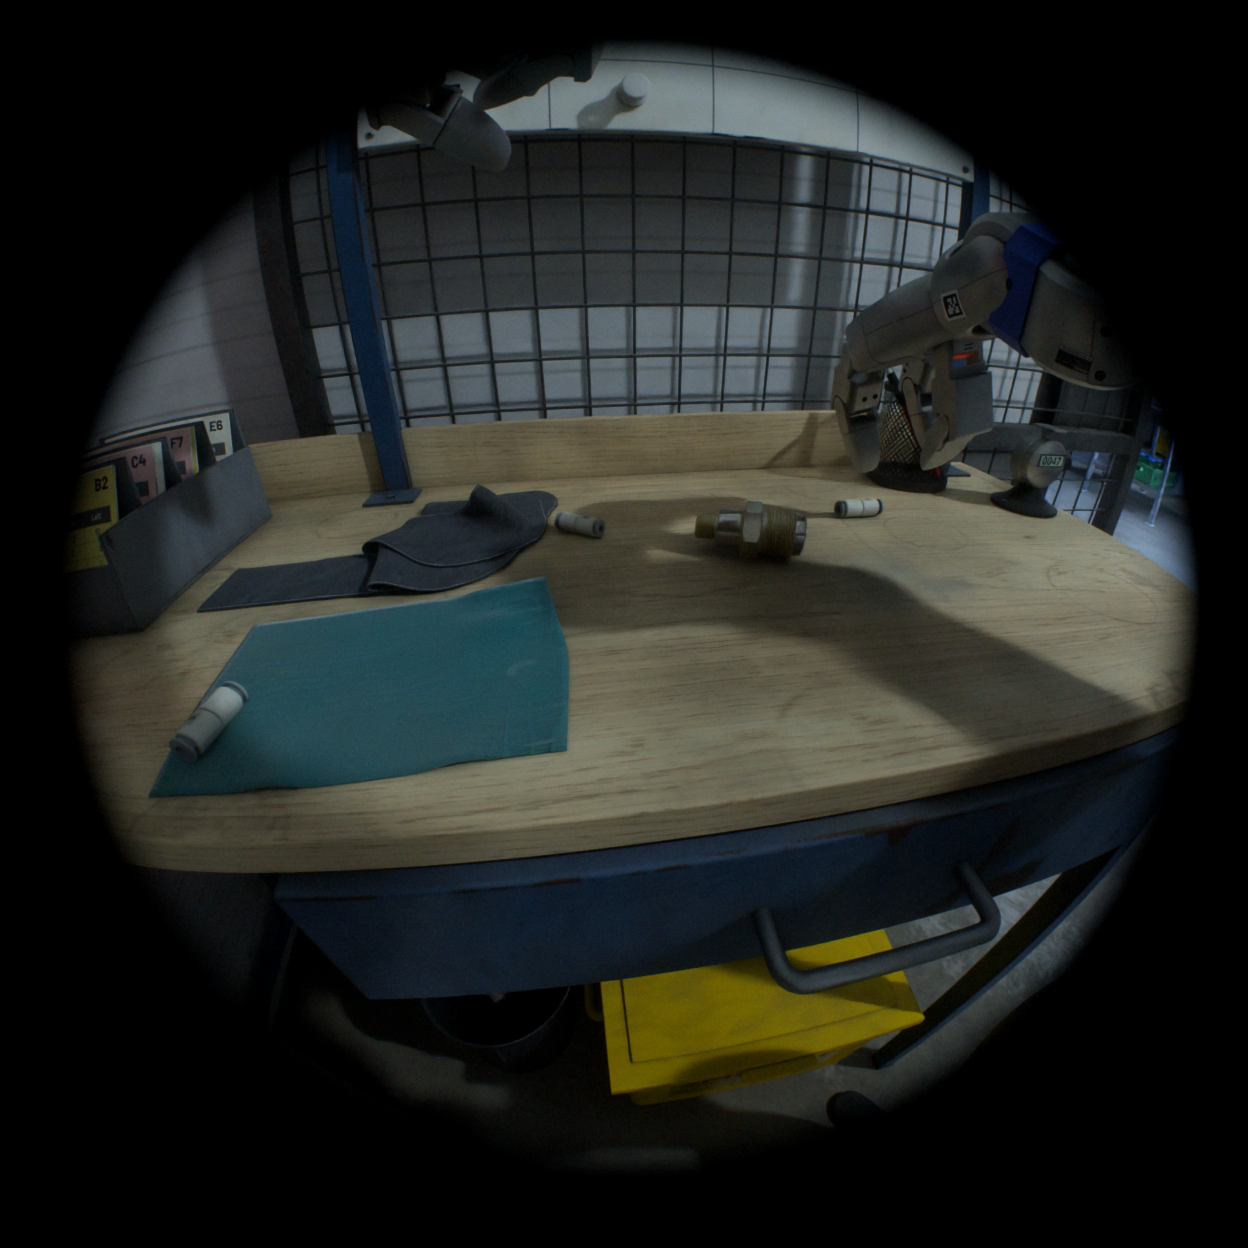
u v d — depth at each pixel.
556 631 0.273
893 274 0.527
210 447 0.361
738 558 0.354
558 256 0.483
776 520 0.332
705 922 0.218
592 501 0.459
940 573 0.331
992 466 0.676
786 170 0.460
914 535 0.386
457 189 0.437
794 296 0.531
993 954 0.495
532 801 0.183
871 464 0.356
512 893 0.184
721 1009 0.598
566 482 0.509
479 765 0.198
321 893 0.174
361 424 0.512
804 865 0.202
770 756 0.200
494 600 0.298
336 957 0.200
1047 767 0.209
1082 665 0.242
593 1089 0.731
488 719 0.218
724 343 0.520
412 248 0.459
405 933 0.193
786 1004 0.599
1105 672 0.235
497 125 0.179
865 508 0.410
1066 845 0.249
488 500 0.378
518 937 0.204
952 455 0.308
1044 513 0.422
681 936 0.223
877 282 0.530
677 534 0.392
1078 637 0.263
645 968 0.238
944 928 0.936
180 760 0.192
